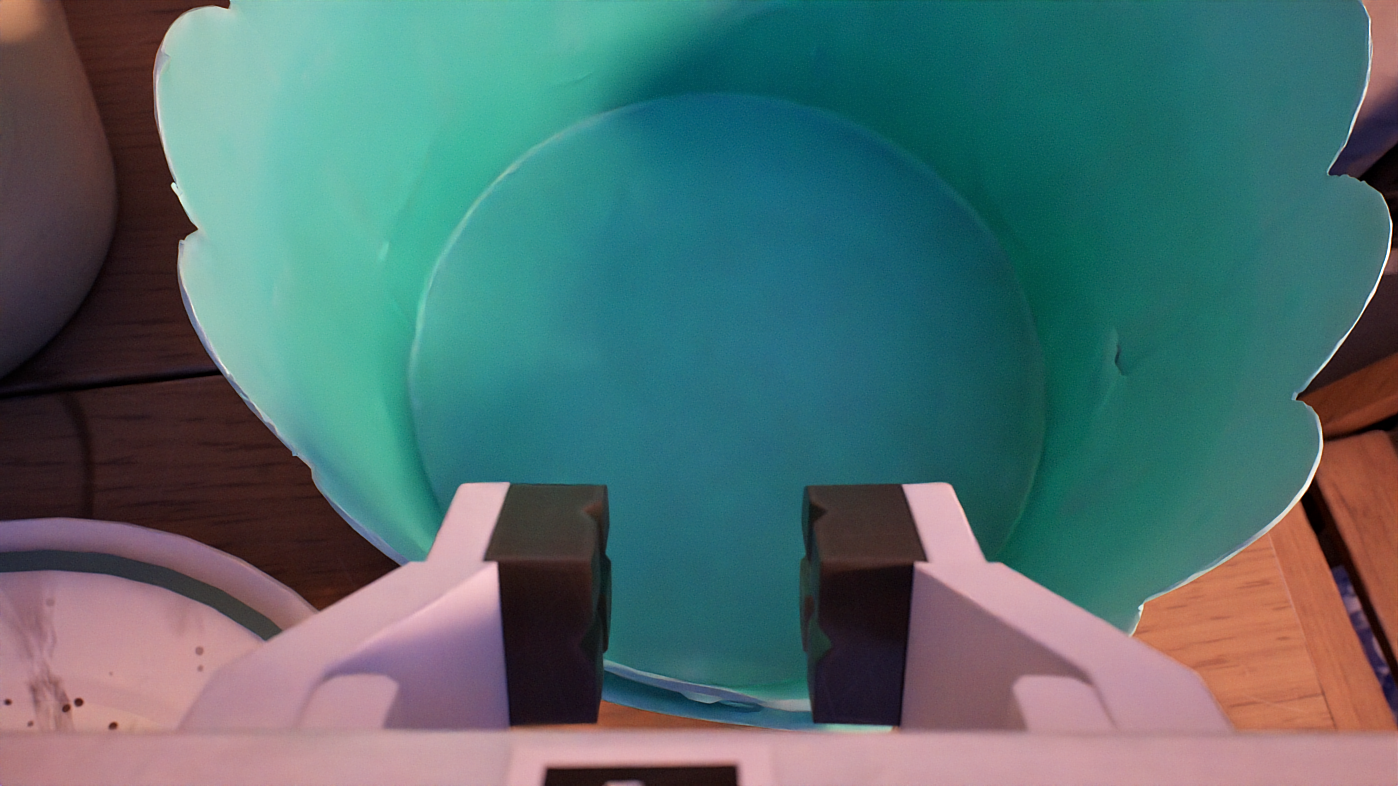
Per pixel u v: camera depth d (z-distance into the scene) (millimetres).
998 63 260
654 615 251
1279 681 256
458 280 280
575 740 61
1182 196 218
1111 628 83
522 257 283
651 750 59
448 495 258
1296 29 184
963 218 296
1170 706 74
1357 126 607
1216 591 263
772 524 259
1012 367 279
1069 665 79
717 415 269
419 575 91
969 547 96
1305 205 178
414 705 87
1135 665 78
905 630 96
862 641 97
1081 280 260
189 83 162
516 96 275
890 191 297
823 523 100
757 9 279
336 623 84
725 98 307
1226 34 201
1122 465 214
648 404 269
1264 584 265
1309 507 1064
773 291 282
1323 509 569
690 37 287
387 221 247
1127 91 230
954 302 285
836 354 276
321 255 212
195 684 230
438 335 274
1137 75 226
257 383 150
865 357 276
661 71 296
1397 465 575
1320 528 1031
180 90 159
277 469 260
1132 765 58
